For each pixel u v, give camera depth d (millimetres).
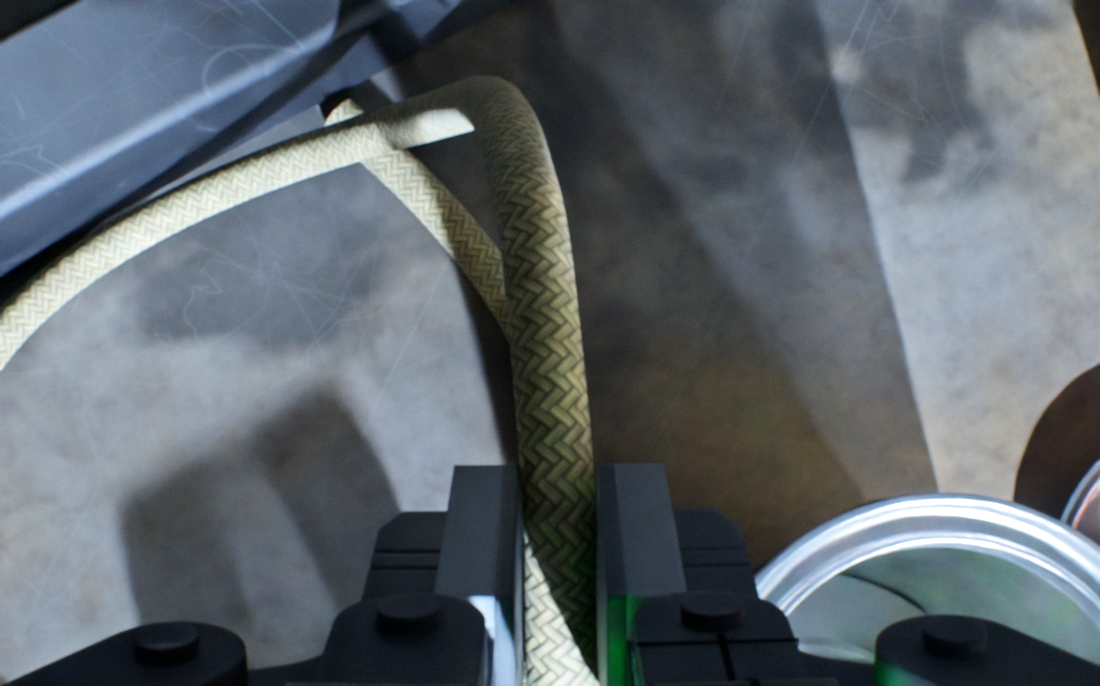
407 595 140
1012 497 327
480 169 329
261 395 313
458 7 320
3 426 306
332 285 320
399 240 324
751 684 116
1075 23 354
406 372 318
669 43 340
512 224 184
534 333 177
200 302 316
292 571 306
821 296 331
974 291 336
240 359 314
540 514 173
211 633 137
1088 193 344
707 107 338
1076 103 349
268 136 325
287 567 307
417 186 319
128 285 315
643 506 167
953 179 341
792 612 313
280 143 300
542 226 183
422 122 265
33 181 287
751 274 331
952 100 345
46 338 311
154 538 305
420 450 315
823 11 346
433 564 164
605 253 328
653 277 328
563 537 173
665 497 169
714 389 324
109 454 307
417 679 129
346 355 317
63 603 300
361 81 327
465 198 327
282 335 316
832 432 325
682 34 341
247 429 311
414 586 159
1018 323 335
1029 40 351
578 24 339
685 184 333
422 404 317
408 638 136
